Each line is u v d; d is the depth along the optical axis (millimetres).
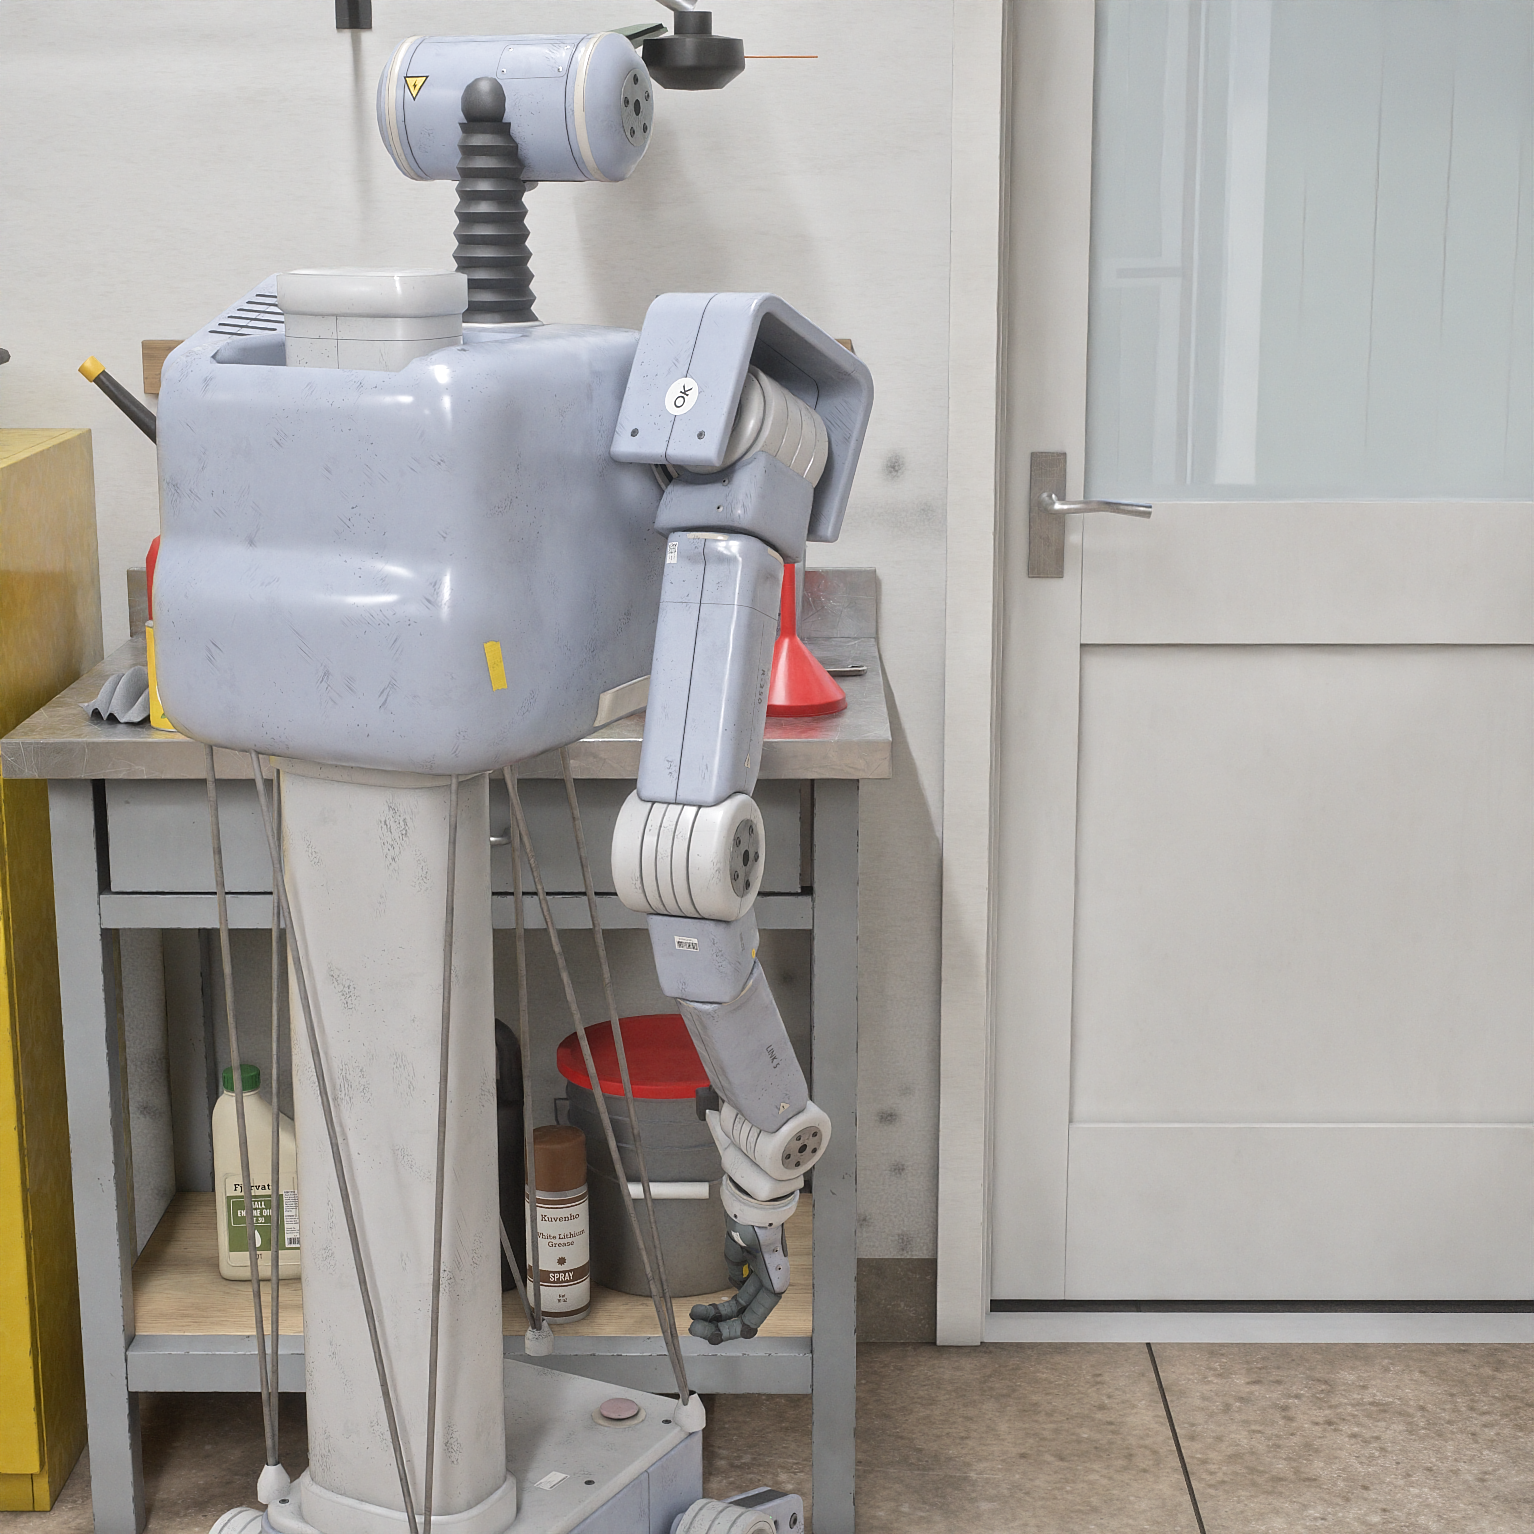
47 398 3161
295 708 2026
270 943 3303
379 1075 2139
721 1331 2403
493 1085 2188
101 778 2684
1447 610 3310
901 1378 3310
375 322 2021
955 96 3065
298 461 2005
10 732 2704
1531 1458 3107
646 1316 2955
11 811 2843
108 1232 2842
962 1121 3332
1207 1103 3466
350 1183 2174
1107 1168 3472
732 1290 3021
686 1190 2951
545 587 2028
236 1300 2997
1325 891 3403
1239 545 3295
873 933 3293
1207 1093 3463
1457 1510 2990
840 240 3113
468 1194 2170
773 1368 2868
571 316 3135
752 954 2129
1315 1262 3497
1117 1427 3184
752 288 3126
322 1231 2200
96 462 3177
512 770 2238
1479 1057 3449
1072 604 3312
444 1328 2178
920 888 3280
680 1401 2442
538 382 2009
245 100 3085
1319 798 3377
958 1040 3310
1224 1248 3494
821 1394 2875
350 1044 2146
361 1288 2133
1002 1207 3484
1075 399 3258
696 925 2081
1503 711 3351
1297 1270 3500
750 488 2068
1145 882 3402
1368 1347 3391
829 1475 2895
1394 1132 3457
